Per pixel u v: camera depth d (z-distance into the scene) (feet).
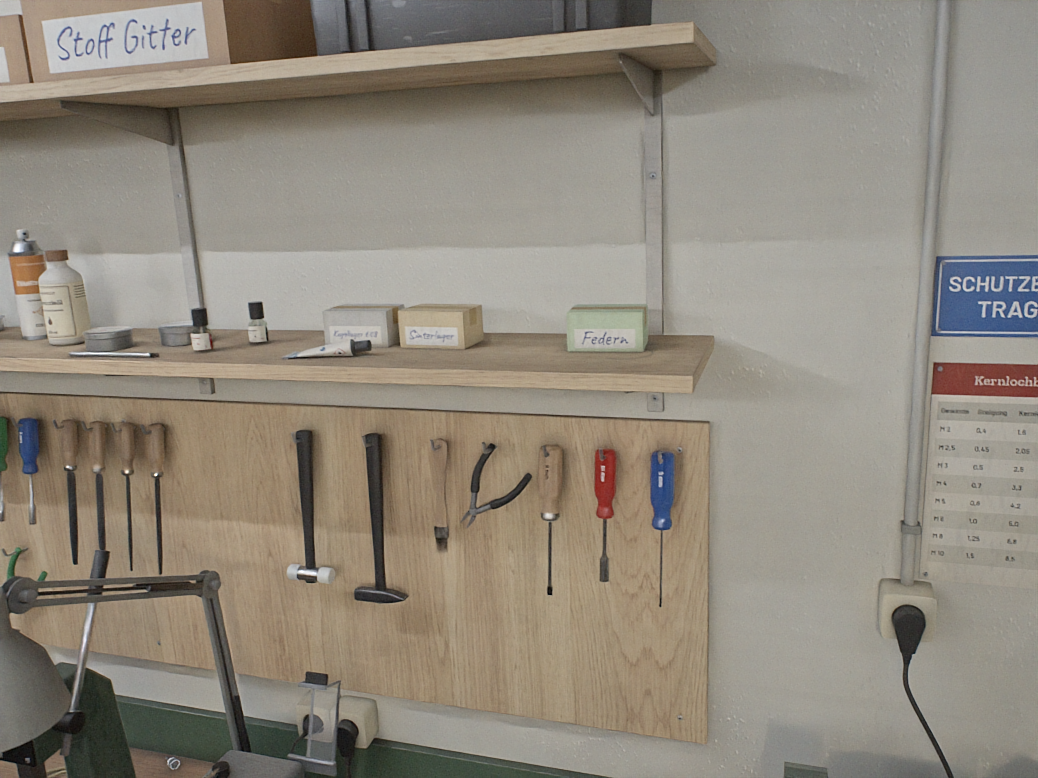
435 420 4.323
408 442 4.399
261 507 4.771
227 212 4.477
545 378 3.295
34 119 4.697
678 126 3.719
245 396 4.716
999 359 3.562
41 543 5.337
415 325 3.835
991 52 3.316
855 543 3.917
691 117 3.694
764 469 3.961
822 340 3.751
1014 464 3.630
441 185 4.098
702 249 3.811
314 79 3.415
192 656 5.187
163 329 4.161
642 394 4.048
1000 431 3.616
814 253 3.677
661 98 3.685
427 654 4.674
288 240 4.410
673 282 3.882
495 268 4.116
